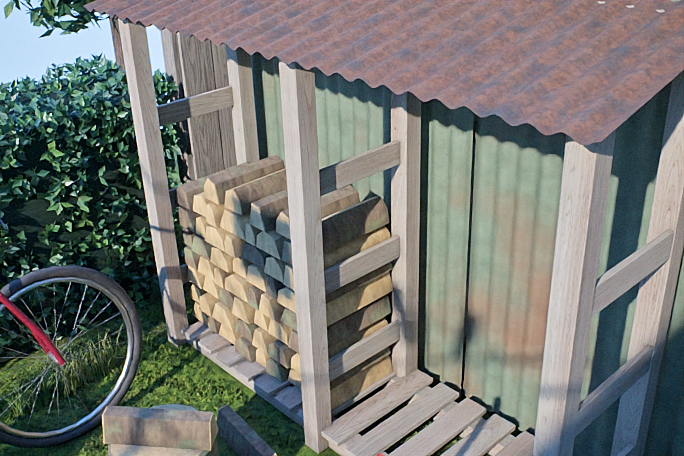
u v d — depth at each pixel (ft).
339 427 8.889
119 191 11.125
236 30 7.247
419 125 8.337
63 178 10.335
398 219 8.783
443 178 8.654
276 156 10.035
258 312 9.601
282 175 9.554
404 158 8.381
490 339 8.899
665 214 6.344
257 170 9.754
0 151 9.682
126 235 11.371
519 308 8.460
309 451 8.993
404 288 9.111
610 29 5.674
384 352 9.558
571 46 5.672
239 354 10.197
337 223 8.391
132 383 10.207
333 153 9.891
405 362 9.582
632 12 5.831
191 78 11.023
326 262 8.342
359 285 8.785
